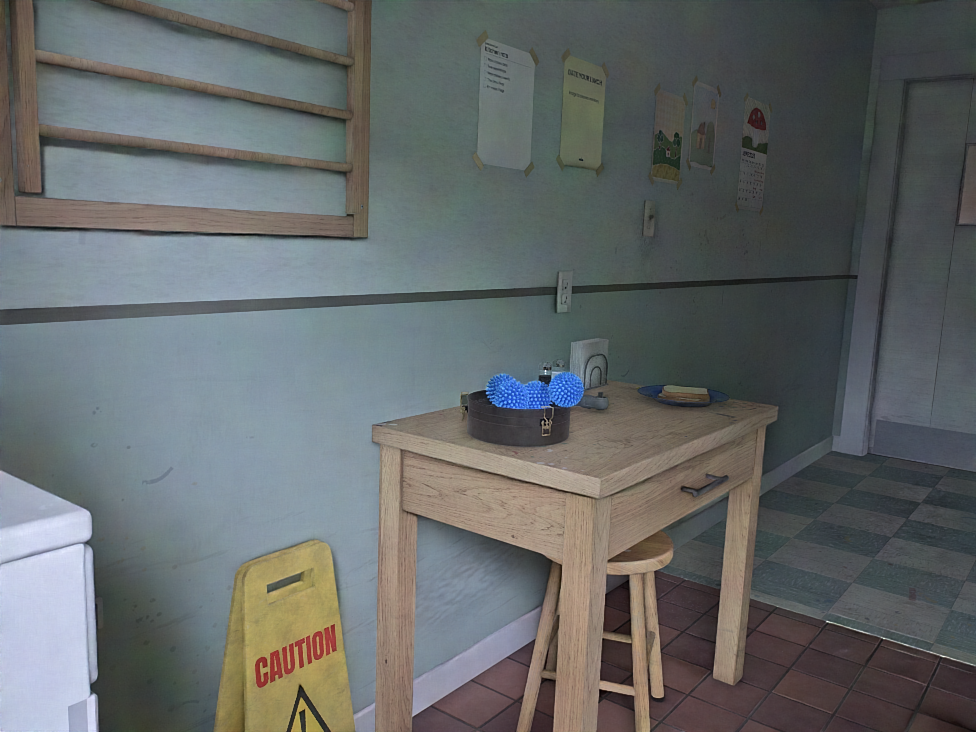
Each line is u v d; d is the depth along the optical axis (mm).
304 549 1433
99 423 1268
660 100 2574
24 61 1076
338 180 1584
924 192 4384
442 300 1872
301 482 1607
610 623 2484
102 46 1199
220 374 1429
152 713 1407
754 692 2129
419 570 1930
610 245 2447
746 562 2107
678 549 3111
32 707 501
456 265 1896
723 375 3298
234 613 1360
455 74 1810
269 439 1532
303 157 1511
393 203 1710
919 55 4272
